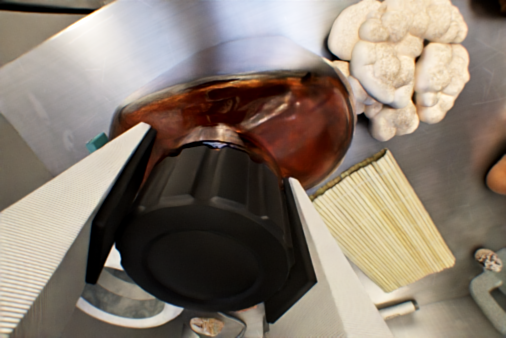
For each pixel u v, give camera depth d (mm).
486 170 281
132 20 210
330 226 311
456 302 407
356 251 335
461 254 355
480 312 383
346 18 180
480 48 215
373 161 266
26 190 311
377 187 284
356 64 185
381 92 187
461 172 283
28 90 240
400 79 181
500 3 190
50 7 445
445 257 339
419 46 170
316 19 209
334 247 52
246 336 472
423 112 208
